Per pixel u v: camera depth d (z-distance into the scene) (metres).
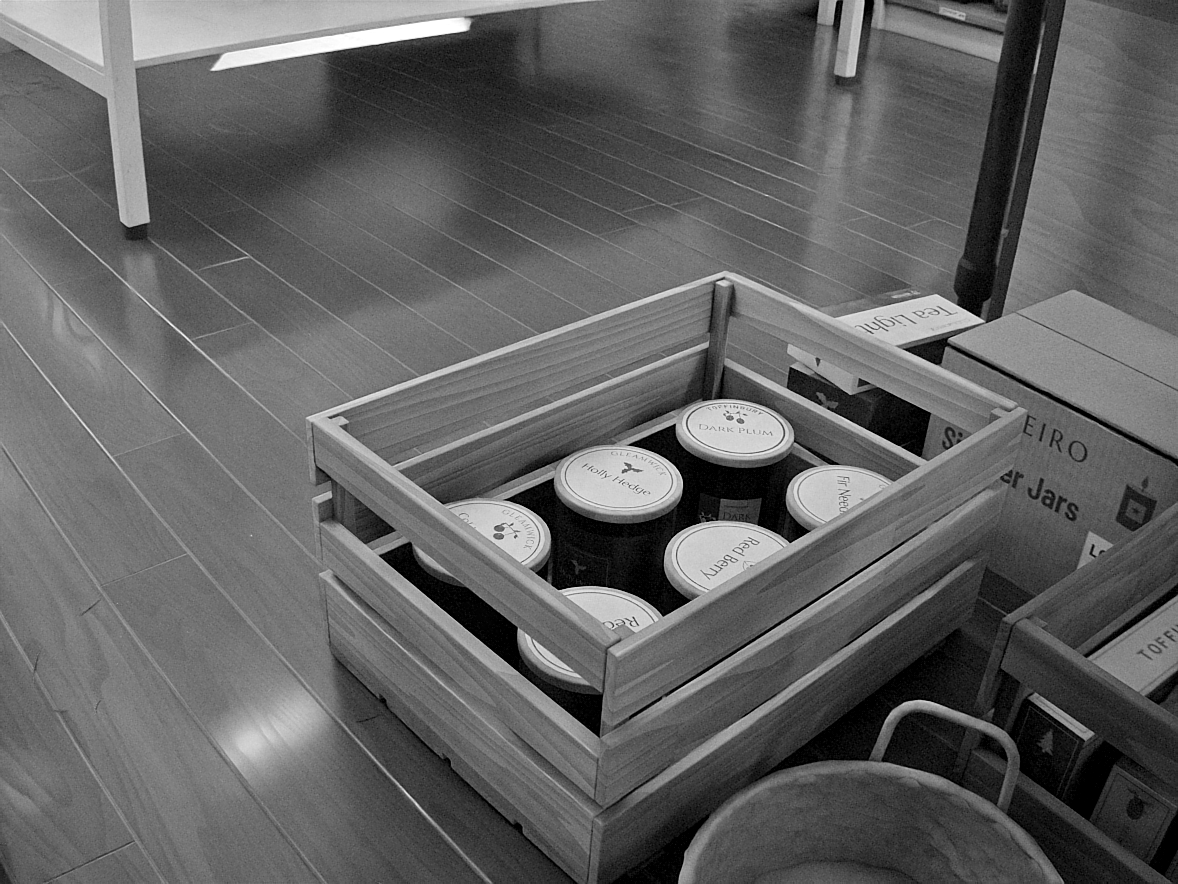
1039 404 0.916
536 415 0.911
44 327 1.292
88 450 1.084
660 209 1.688
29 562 0.937
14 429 1.107
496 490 1.067
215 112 2.009
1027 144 1.172
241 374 1.222
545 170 1.805
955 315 1.074
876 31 2.880
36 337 1.271
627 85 2.259
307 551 0.976
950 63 2.641
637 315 0.942
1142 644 0.750
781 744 0.776
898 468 0.925
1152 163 1.073
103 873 0.685
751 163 1.892
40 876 0.677
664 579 0.813
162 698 0.819
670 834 0.721
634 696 0.620
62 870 0.683
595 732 0.716
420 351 1.284
